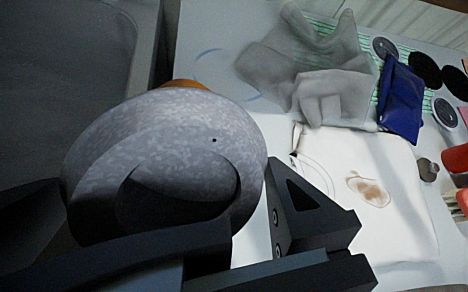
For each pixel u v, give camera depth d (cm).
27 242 9.3
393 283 38.7
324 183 40.2
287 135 41.7
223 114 10.0
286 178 11.8
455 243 46.3
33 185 9.6
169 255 6.1
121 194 9.4
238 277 6.7
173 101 9.4
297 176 12.1
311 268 6.4
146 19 40.0
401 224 41.7
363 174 43.3
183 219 10.9
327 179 40.5
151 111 8.9
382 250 38.1
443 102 61.8
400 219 42.0
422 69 63.9
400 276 39.6
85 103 59.9
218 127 9.2
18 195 9.0
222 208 11.4
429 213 44.9
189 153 9.5
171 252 6.1
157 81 66.3
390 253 38.3
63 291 5.6
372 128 49.9
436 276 42.1
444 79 66.5
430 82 62.9
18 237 9.0
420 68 63.7
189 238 6.4
